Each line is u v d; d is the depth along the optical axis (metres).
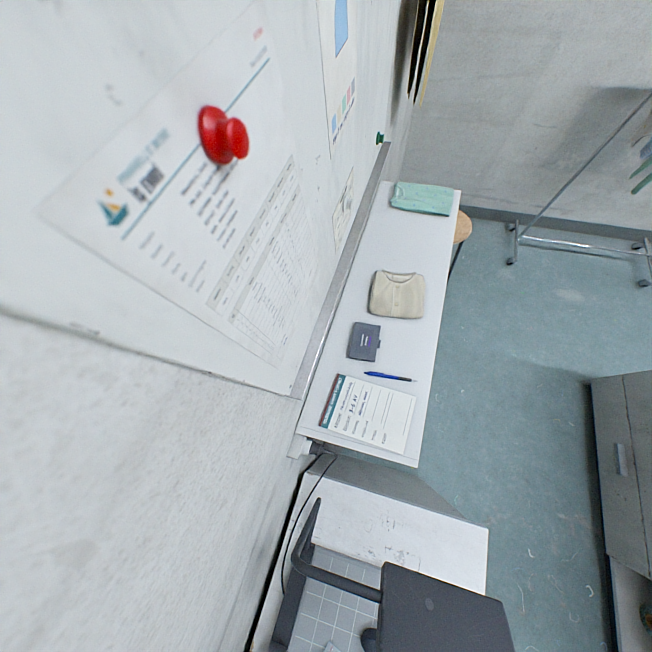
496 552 1.289
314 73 0.244
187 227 0.146
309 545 0.743
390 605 0.383
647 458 1.139
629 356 1.655
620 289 1.854
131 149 0.108
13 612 0.118
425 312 0.715
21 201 0.081
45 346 0.105
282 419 0.484
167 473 0.199
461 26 1.216
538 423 1.521
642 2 1.035
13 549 0.112
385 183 0.937
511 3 1.118
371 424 0.597
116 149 0.102
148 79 0.108
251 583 0.583
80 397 0.123
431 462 1.465
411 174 1.976
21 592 0.119
